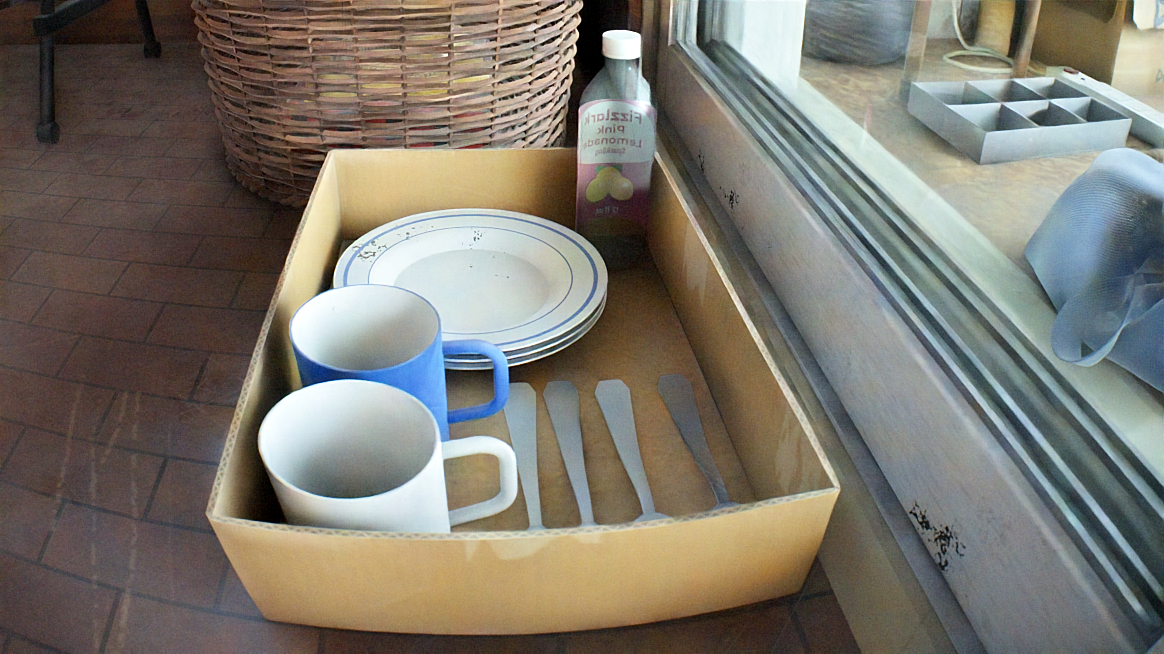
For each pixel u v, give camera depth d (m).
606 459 0.405
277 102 0.649
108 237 0.598
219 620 0.256
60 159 0.740
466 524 0.349
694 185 0.756
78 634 0.214
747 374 0.400
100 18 1.181
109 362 0.435
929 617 0.260
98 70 1.056
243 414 0.309
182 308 0.516
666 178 0.594
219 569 0.290
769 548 0.282
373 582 0.257
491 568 0.261
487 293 0.547
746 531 0.274
